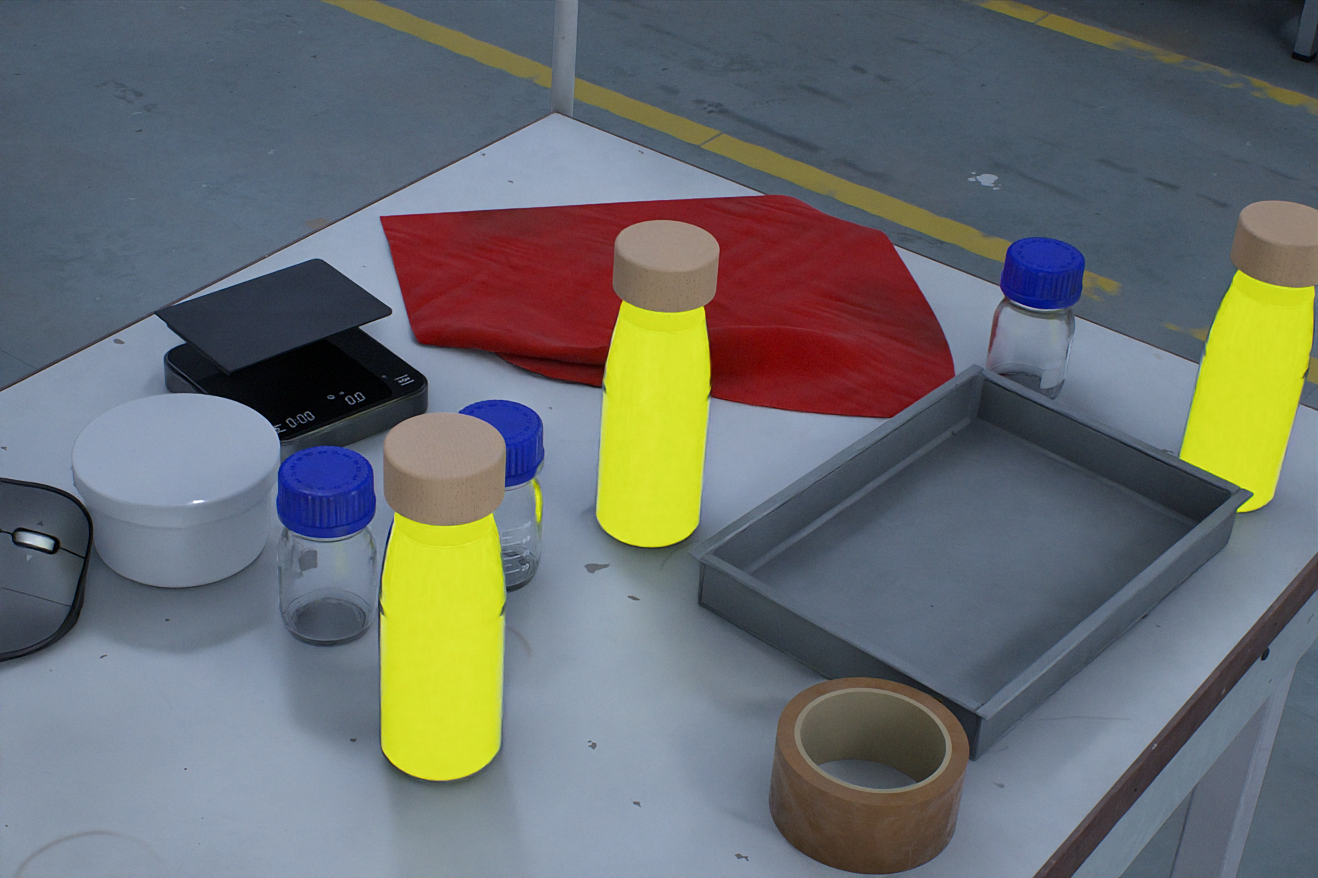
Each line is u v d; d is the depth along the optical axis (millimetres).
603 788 1200
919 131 3644
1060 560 1391
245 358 1427
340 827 1163
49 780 1178
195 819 1161
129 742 1206
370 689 1254
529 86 3690
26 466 1409
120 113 3513
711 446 1478
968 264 3286
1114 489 1459
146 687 1244
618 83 3722
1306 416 1556
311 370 1482
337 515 1229
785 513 1370
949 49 3924
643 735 1237
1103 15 4095
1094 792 1222
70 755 1195
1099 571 1384
